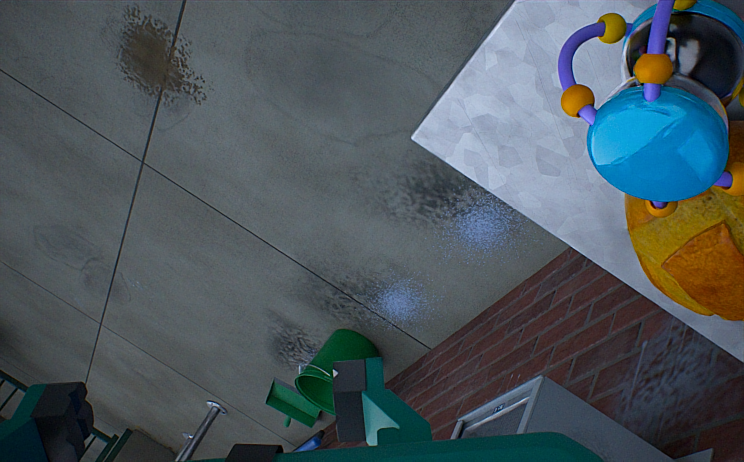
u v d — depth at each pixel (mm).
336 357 2882
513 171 765
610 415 1378
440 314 2638
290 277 2883
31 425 218
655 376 1321
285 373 3530
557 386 1053
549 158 733
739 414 1070
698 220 585
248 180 2542
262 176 2493
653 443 1214
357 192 2345
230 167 2532
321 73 2044
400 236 2414
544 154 732
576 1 604
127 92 2471
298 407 3748
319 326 3066
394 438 200
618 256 789
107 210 3111
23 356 5094
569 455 180
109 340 4189
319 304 2938
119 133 2664
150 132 2582
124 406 4951
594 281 1823
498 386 1974
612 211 748
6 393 6016
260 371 3633
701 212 581
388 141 2124
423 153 2100
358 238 2517
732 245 574
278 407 3749
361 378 225
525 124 715
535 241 2167
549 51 647
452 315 2611
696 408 1164
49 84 2627
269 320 3212
